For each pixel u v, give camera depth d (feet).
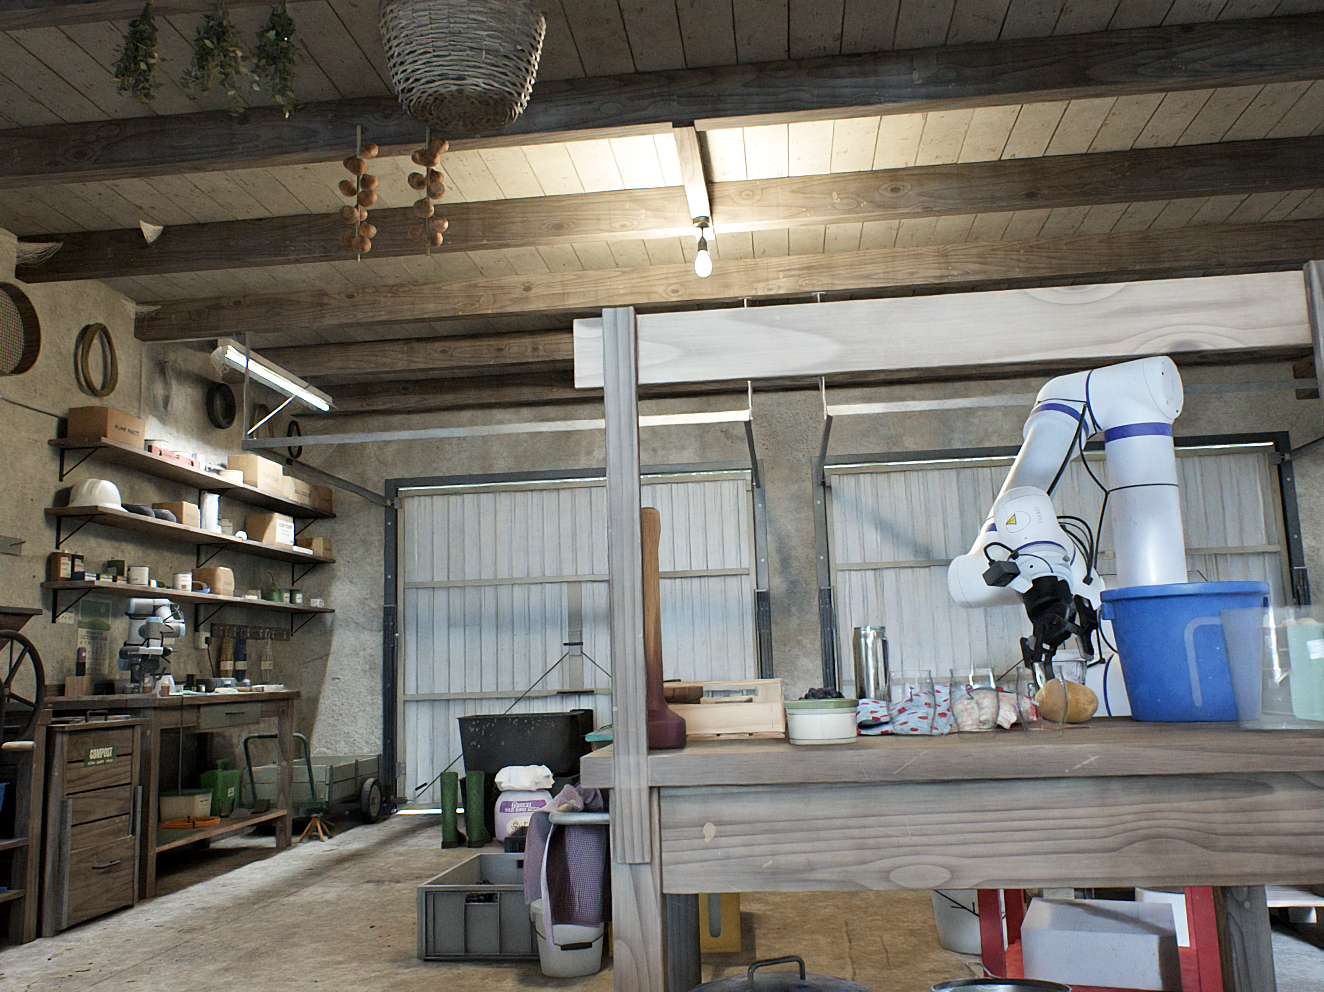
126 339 17.976
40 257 15.396
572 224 14.633
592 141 13.287
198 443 20.047
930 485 23.224
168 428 19.084
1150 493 7.326
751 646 23.120
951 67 11.408
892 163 14.148
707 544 23.538
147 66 8.962
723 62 11.653
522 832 14.736
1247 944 5.292
